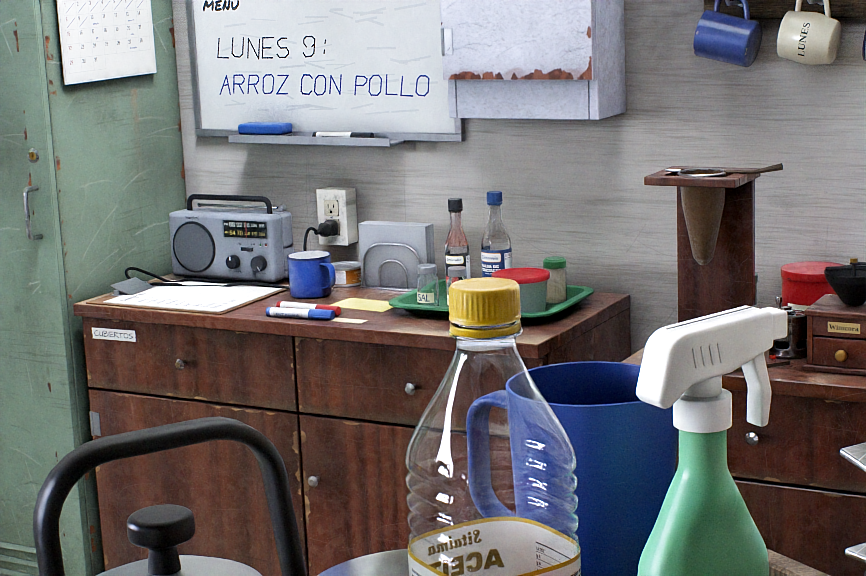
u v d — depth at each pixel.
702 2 2.816
